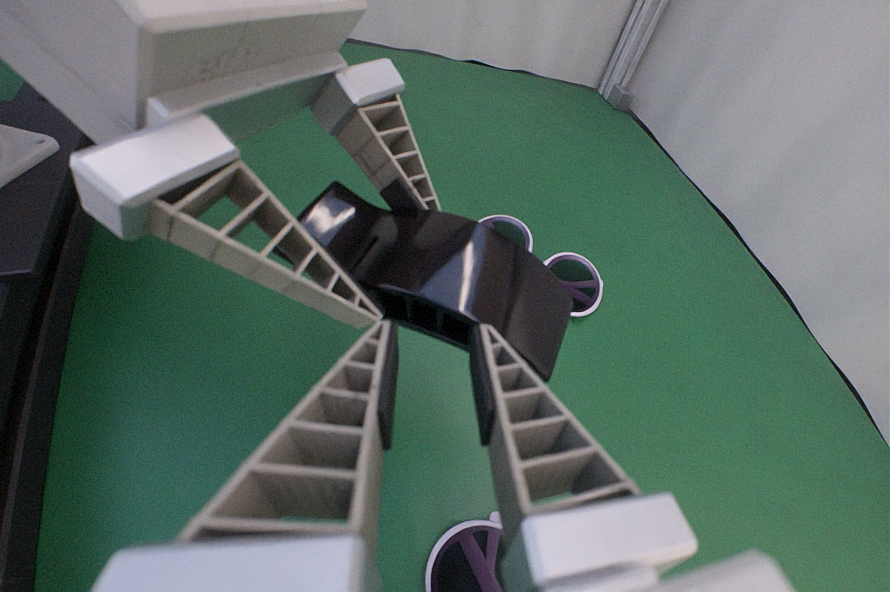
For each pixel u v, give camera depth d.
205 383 0.181
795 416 0.354
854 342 0.419
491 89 0.495
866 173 0.368
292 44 0.074
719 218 0.539
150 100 0.058
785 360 0.400
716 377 0.336
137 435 0.157
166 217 0.063
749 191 0.507
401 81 0.112
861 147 0.364
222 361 0.190
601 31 0.567
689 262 0.427
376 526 0.059
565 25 0.530
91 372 0.161
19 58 0.057
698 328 0.364
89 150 0.050
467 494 0.205
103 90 0.058
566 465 0.065
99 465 0.145
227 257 0.077
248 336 0.202
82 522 0.133
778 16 0.393
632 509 0.054
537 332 0.117
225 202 0.242
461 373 0.243
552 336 0.124
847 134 0.374
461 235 0.111
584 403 0.266
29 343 0.144
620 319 0.326
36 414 0.136
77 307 0.172
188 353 0.184
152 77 0.054
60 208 0.157
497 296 0.108
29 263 0.136
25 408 0.133
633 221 0.427
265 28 0.063
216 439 0.170
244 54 0.066
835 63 0.362
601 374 0.285
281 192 0.265
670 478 0.259
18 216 0.144
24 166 0.154
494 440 0.073
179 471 0.157
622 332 0.318
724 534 0.251
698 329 0.363
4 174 0.146
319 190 0.280
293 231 0.086
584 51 0.589
